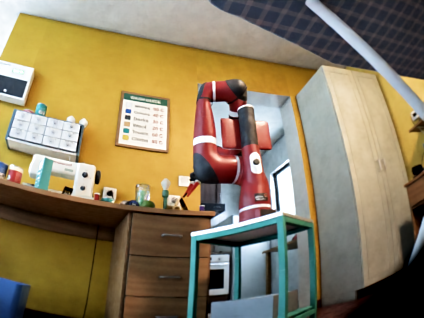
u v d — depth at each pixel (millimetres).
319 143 2305
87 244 1678
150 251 1269
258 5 714
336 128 2149
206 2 2753
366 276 1172
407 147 1933
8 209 1650
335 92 2363
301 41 776
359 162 1876
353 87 2443
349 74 2560
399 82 529
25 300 1060
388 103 2360
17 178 1460
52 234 1679
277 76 3045
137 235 1323
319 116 2421
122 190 2006
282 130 4052
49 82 2520
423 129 1810
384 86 2479
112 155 2187
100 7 2873
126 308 1026
